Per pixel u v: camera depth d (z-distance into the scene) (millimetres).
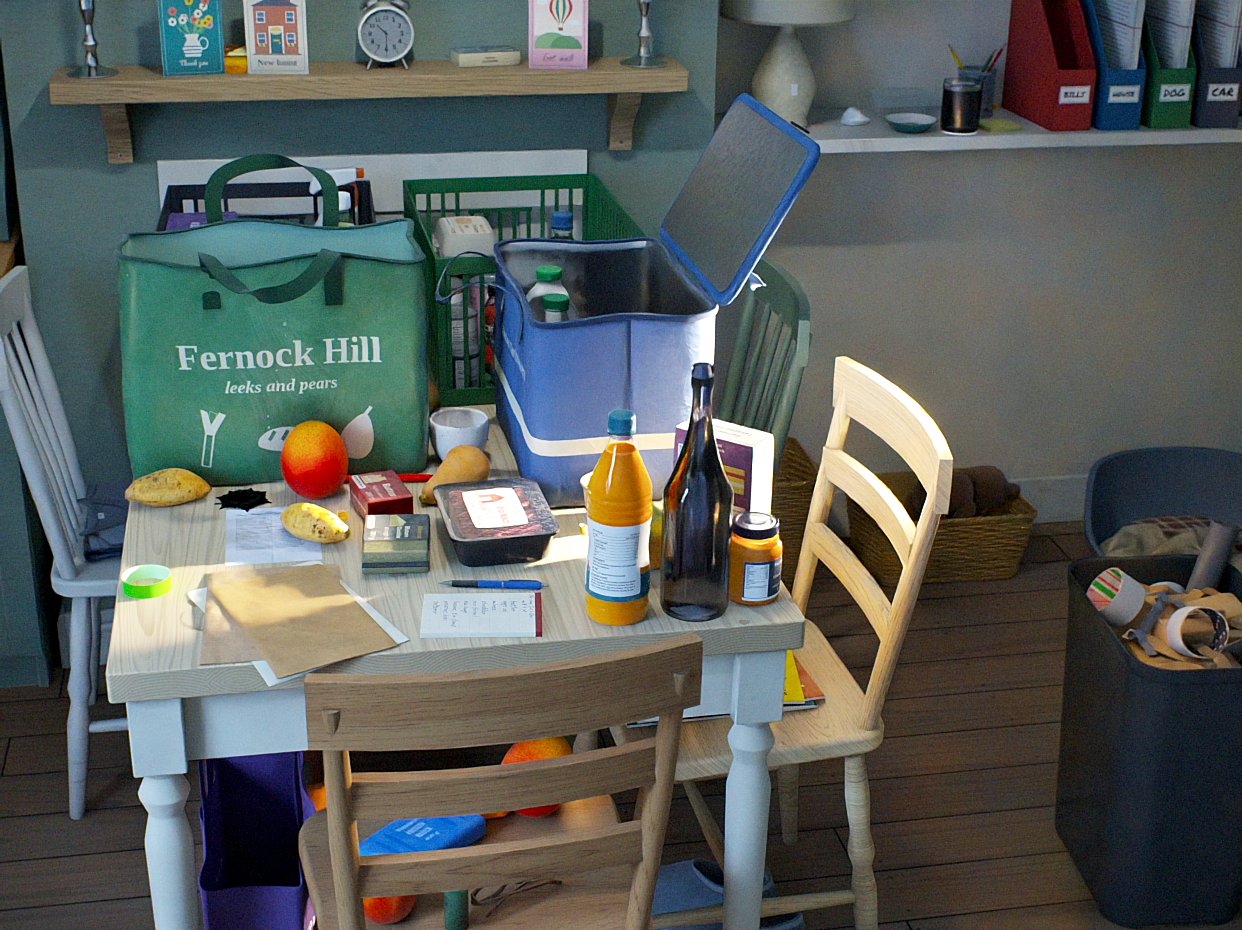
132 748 2135
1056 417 4228
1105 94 3640
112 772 3237
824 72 3796
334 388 2549
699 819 2834
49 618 3581
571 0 3173
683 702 1922
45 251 3277
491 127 3349
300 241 2653
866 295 4013
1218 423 4322
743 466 2271
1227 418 4322
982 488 4039
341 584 2294
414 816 1906
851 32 3774
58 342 3346
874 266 3990
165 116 3227
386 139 3320
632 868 2245
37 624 3440
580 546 2415
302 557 2367
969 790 3234
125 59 3175
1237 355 4259
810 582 2840
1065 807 3033
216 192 2631
